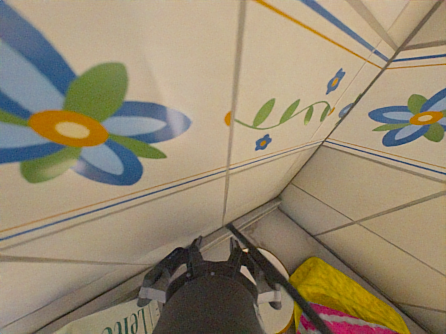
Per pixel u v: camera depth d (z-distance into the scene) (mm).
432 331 186
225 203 181
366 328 162
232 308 68
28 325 130
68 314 160
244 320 64
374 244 206
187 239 207
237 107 73
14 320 110
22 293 91
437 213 141
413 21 102
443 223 140
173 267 142
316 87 98
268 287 112
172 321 64
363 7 70
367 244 215
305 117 122
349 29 74
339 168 205
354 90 135
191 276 113
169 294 95
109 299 172
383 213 181
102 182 62
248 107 77
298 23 57
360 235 218
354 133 173
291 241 297
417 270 174
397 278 197
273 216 356
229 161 109
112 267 137
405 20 96
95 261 112
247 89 68
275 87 77
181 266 244
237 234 67
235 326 60
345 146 187
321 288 192
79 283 124
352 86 127
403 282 193
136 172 68
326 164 220
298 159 210
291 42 62
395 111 137
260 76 66
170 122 59
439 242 148
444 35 103
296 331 180
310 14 57
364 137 166
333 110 144
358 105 159
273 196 336
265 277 119
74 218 69
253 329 63
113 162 58
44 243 71
